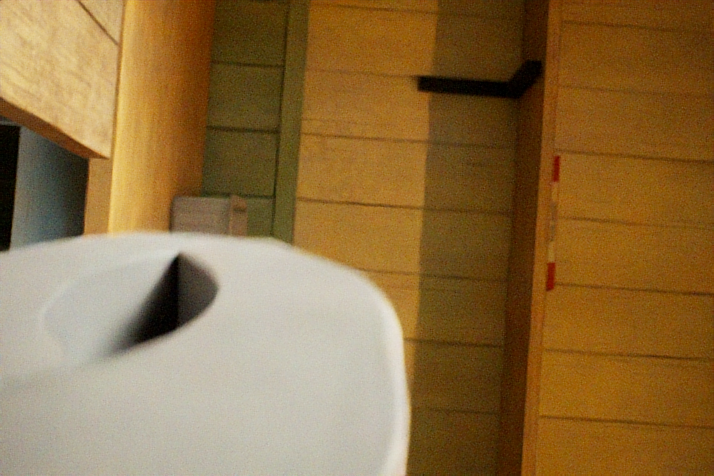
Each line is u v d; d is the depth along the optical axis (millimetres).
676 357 1850
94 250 164
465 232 1855
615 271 1855
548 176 1617
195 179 1769
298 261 167
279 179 1850
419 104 1865
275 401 112
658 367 1847
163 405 109
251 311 135
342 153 1860
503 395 1810
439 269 1852
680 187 1862
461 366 1844
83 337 149
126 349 162
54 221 1187
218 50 1867
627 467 1839
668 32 1875
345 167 1859
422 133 1863
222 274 151
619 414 1842
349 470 99
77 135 983
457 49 1870
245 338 127
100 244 171
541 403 1842
